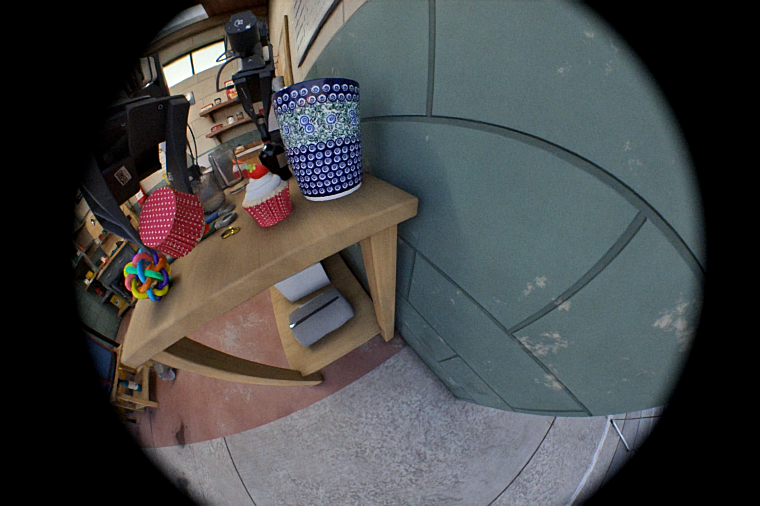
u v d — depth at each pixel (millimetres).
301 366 486
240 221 183
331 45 161
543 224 101
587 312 76
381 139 228
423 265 306
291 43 267
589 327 74
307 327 533
